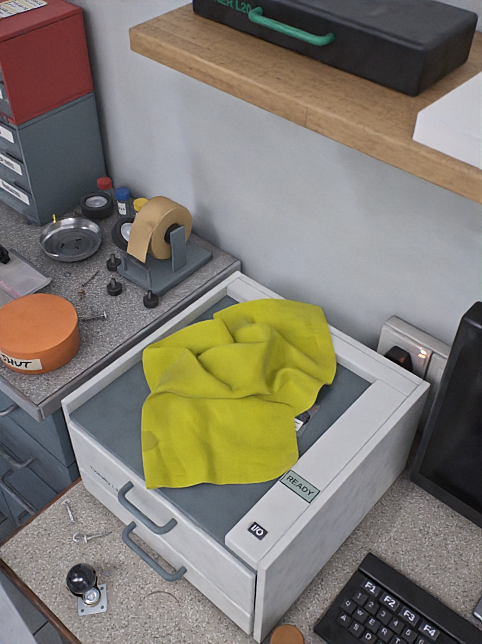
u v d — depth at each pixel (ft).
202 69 2.341
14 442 4.295
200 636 3.107
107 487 3.278
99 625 3.135
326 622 3.118
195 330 3.373
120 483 3.116
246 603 2.852
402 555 3.385
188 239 4.190
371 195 3.227
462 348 2.650
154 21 2.523
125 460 2.983
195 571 3.072
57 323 3.513
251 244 4.019
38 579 3.277
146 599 3.217
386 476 3.445
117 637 3.100
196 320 3.577
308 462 2.911
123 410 3.168
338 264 3.622
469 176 1.883
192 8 2.609
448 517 3.531
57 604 3.198
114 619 3.153
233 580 2.810
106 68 4.042
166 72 3.715
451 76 2.258
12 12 3.718
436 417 2.964
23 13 3.729
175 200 4.288
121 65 3.936
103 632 3.114
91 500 3.566
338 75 2.255
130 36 2.495
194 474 2.912
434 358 3.363
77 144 4.235
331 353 3.356
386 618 3.119
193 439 3.026
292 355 3.340
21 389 3.434
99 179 4.370
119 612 3.175
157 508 2.962
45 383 3.463
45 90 3.878
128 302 3.875
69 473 3.865
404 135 2.004
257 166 3.634
